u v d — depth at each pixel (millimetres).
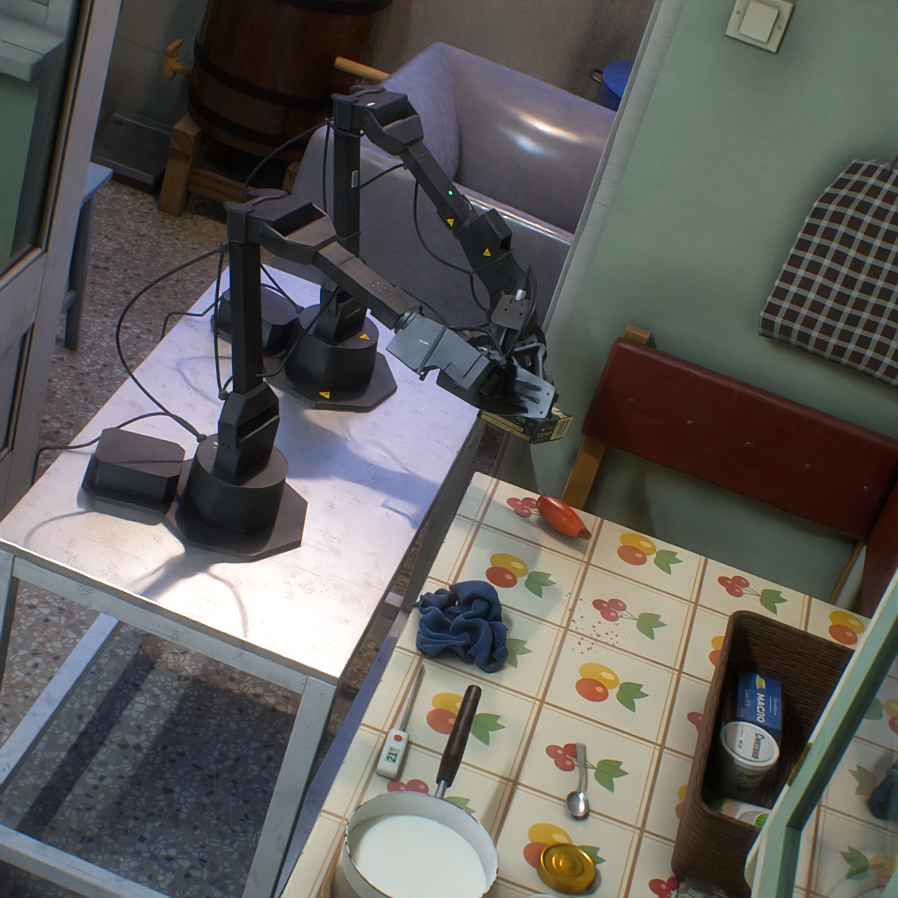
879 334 2854
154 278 4388
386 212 3571
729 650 2403
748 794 2268
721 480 3024
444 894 1926
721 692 2393
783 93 2743
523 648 2418
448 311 3622
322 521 2545
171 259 4480
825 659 2389
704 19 2715
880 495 2969
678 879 2147
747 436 2973
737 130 2789
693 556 2694
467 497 2661
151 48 4932
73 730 3128
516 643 2423
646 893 2114
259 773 3168
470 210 2635
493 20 4672
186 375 2744
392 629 3245
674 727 2370
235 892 2937
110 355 4075
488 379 2264
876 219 2758
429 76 3963
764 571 3163
